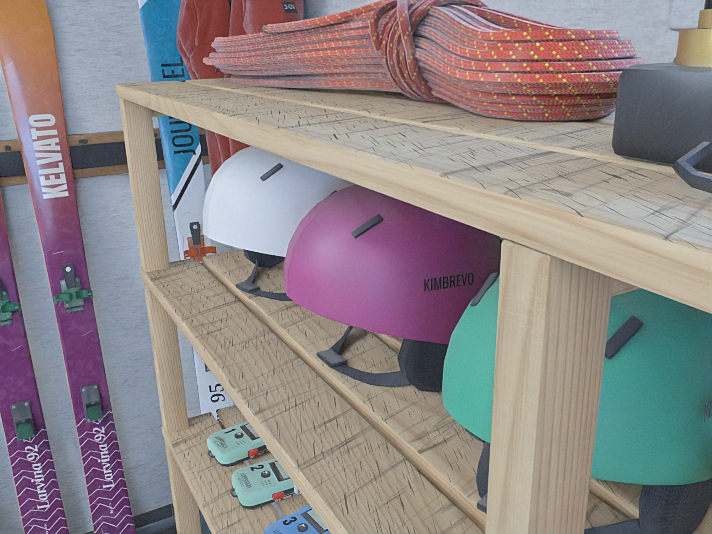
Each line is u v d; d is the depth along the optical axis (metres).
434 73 0.558
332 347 0.777
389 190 0.350
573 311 0.273
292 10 1.146
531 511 0.298
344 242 0.635
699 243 0.203
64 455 1.914
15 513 1.891
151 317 1.081
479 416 0.439
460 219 0.301
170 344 1.109
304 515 0.910
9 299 1.639
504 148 0.374
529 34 0.459
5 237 1.614
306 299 0.658
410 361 0.656
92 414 1.737
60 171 1.652
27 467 1.733
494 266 0.681
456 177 0.302
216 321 0.867
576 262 0.244
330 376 0.730
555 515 0.308
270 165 0.862
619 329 0.414
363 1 1.100
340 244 0.635
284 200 0.849
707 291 0.199
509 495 0.308
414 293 0.630
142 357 1.947
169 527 2.126
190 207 1.820
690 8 0.613
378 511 0.516
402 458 0.580
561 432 0.292
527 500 0.297
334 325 0.847
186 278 1.023
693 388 0.419
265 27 0.780
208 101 0.682
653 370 0.409
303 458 0.583
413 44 0.564
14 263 1.705
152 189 1.022
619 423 0.404
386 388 0.695
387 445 0.599
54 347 1.815
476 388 0.441
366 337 0.812
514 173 0.308
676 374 0.414
